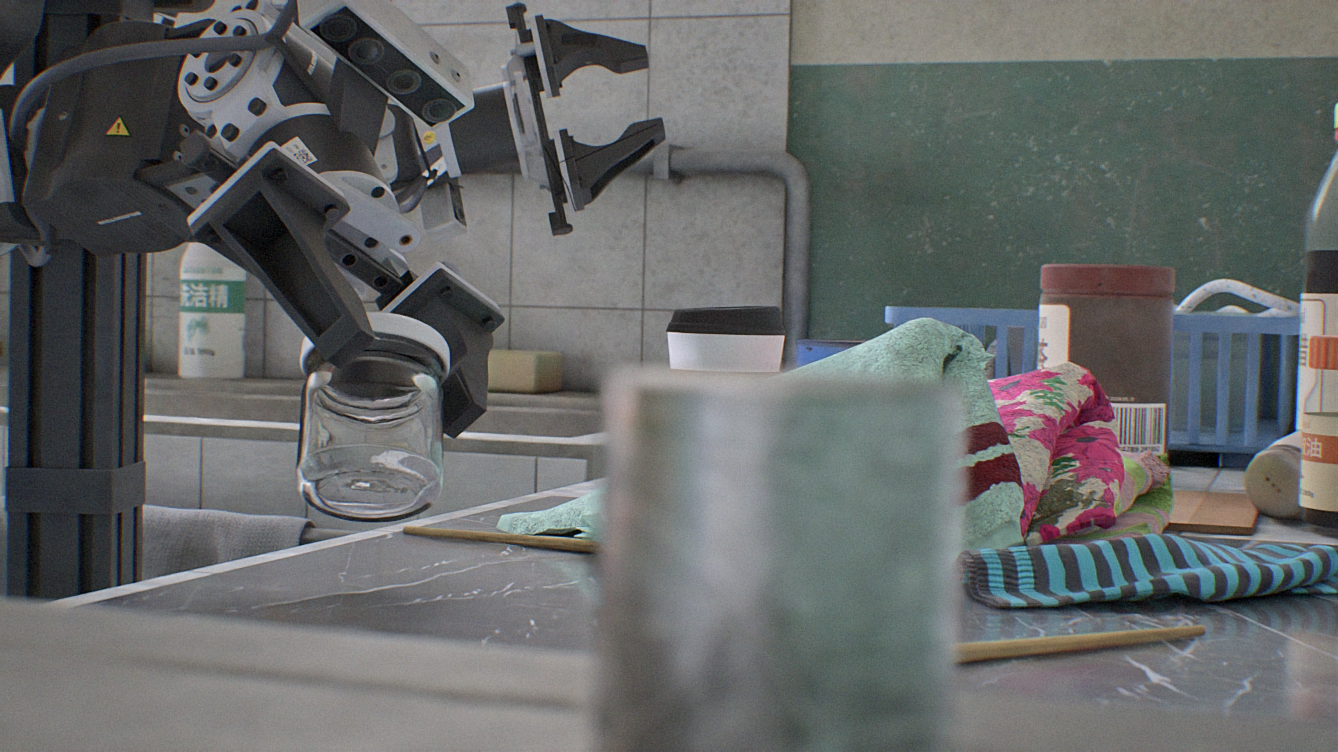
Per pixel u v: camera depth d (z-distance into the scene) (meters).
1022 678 0.553
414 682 0.246
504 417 1.815
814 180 1.863
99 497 1.038
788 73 1.862
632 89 1.919
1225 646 0.613
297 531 1.424
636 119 1.918
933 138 1.821
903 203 1.833
